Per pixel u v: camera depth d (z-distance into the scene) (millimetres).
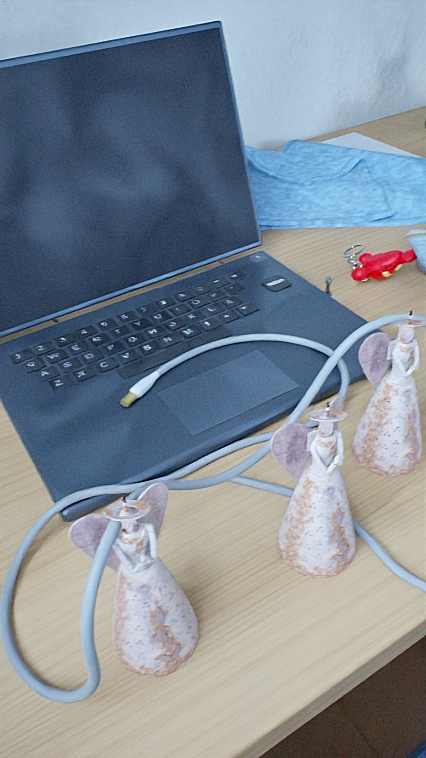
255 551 399
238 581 383
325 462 341
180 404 488
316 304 588
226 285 623
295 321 568
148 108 571
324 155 884
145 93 566
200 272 646
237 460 460
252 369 517
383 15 942
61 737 319
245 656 347
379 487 434
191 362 529
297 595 374
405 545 396
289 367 517
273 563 391
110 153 566
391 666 1068
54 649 356
